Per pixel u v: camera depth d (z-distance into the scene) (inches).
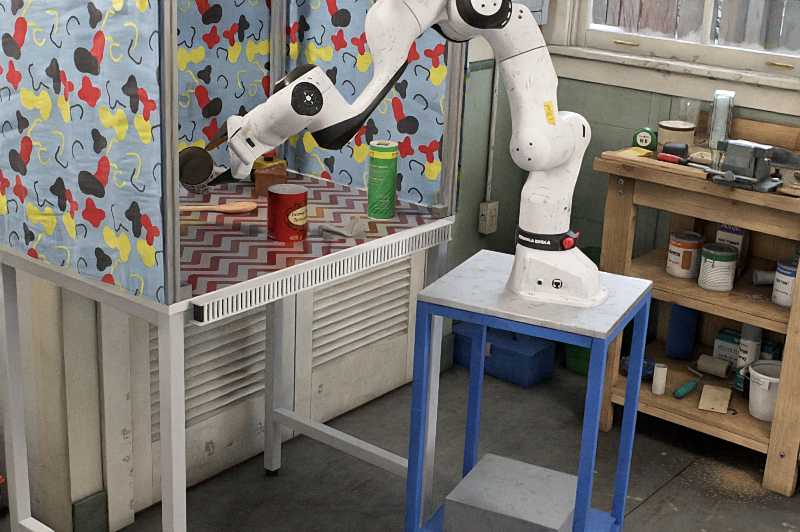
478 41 160.80
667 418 144.97
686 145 143.31
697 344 164.19
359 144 119.54
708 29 157.16
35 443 120.66
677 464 143.59
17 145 93.56
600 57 163.85
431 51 111.12
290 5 121.25
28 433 121.08
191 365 128.13
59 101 89.28
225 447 135.41
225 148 120.93
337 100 93.06
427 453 119.91
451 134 109.74
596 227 172.59
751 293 142.36
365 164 119.81
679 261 146.44
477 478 112.06
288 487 134.10
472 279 105.30
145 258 86.67
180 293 87.34
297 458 140.76
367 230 106.68
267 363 132.16
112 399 118.89
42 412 118.50
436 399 118.85
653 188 139.15
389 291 153.61
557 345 178.39
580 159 100.82
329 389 148.31
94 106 86.65
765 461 145.28
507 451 144.89
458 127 110.04
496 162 171.47
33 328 116.11
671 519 131.06
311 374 144.85
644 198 140.18
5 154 95.06
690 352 158.61
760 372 144.57
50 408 117.40
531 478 112.53
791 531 129.67
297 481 135.50
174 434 90.75
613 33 165.52
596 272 101.84
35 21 88.60
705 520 131.16
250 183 120.43
